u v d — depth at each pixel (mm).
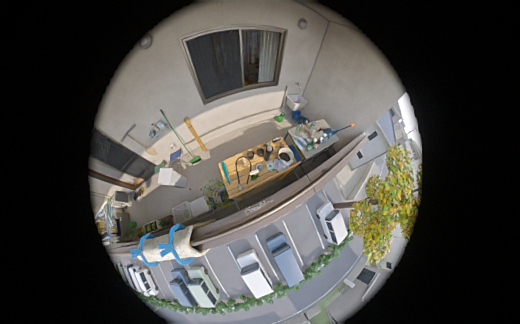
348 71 711
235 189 1041
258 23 462
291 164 1156
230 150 2115
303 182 744
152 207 1553
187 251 432
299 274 4249
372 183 4112
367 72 433
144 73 358
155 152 1409
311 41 721
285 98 1982
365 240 2302
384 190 1639
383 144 3876
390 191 1298
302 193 614
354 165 8039
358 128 1084
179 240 461
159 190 1722
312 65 1224
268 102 1930
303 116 2406
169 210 1593
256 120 2324
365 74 483
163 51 326
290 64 1173
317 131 1197
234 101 1571
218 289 4569
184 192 1761
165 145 1474
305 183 742
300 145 1101
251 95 1602
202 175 1905
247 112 1964
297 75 1435
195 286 3396
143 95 547
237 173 1087
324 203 7148
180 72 681
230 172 1104
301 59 1086
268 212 572
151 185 1743
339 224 5202
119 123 458
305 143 1115
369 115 776
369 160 5878
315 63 1160
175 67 585
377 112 614
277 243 5656
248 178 1074
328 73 1075
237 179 1079
